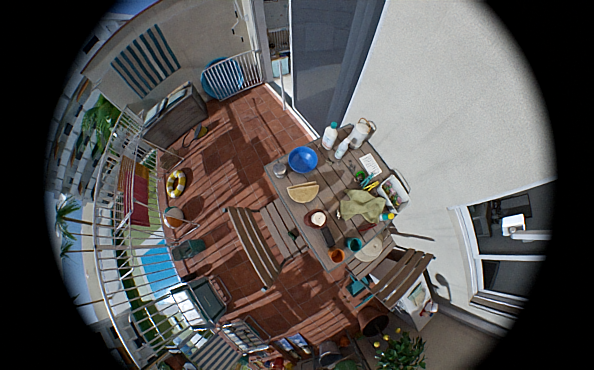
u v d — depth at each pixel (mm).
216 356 381
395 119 549
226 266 1149
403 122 514
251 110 1835
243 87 2072
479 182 221
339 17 383
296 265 1190
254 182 1464
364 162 751
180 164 1535
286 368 543
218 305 783
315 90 1126
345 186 712
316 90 1113
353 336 834
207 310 626
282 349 760
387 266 967
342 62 655
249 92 2003
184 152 1602
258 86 2062
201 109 1590
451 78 178
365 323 724
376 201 652
